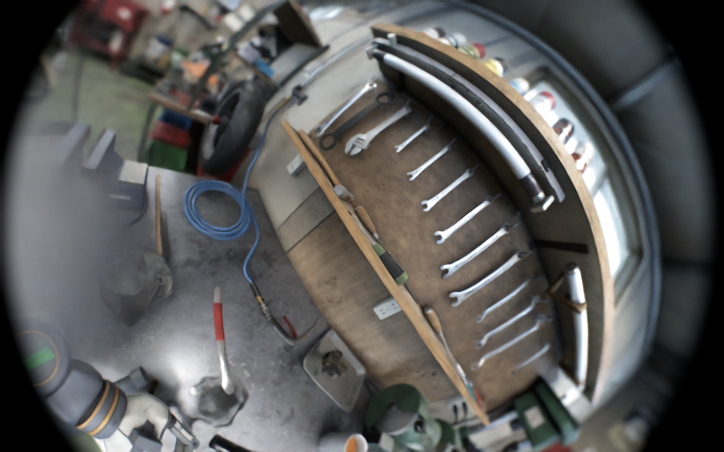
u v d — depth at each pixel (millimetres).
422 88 336
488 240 298
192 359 124
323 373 320
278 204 577
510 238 302
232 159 404
